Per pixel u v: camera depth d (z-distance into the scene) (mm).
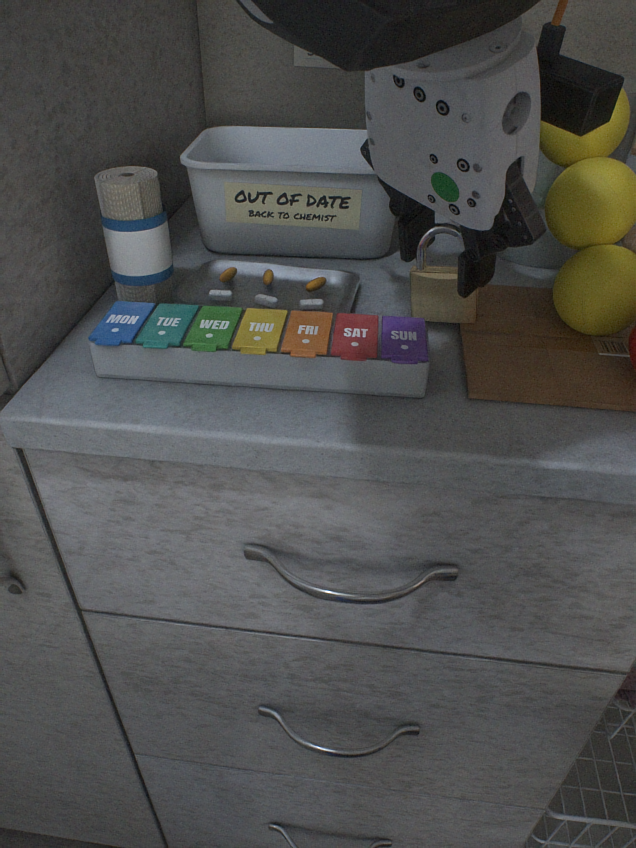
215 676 566
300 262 574
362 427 379
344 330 409
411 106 332
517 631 470
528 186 363
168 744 666
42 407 392
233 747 650
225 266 551
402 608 471
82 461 418
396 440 369
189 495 425
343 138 627
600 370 424
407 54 174
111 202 437
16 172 388
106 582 499
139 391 407
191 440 377
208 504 428
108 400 398
